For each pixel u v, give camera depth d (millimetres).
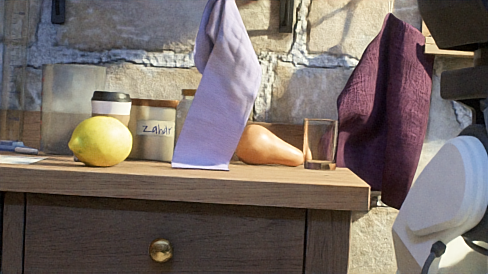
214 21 1687
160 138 1892
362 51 2038
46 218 1557
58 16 2045
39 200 1557
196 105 1701
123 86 2052
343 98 1955
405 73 1956
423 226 1107
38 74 2058
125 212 1553
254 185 1517
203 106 1700
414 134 1947
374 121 1991
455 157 1048
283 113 2044
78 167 1583
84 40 2053
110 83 2052
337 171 1844
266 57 2045
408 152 1944
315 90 2040
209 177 1521
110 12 2049
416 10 2032
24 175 1527
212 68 1692
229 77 1690
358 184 1531
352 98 1952
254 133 1888
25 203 1567
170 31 2046
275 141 1903
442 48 1108
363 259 2047
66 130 2033
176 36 2046
